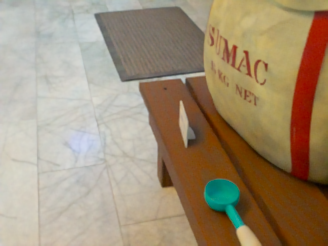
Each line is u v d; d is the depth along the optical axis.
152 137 1.259
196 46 1.782
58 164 1.150
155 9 2.149
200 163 0.735
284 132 0.639
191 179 0.701
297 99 0.598
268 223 0.625
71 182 1.092
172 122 0.838
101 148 1.212
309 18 0.560
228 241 0.595
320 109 0.595
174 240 0.942
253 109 0.678
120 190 1.070
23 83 1.517
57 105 1.398
